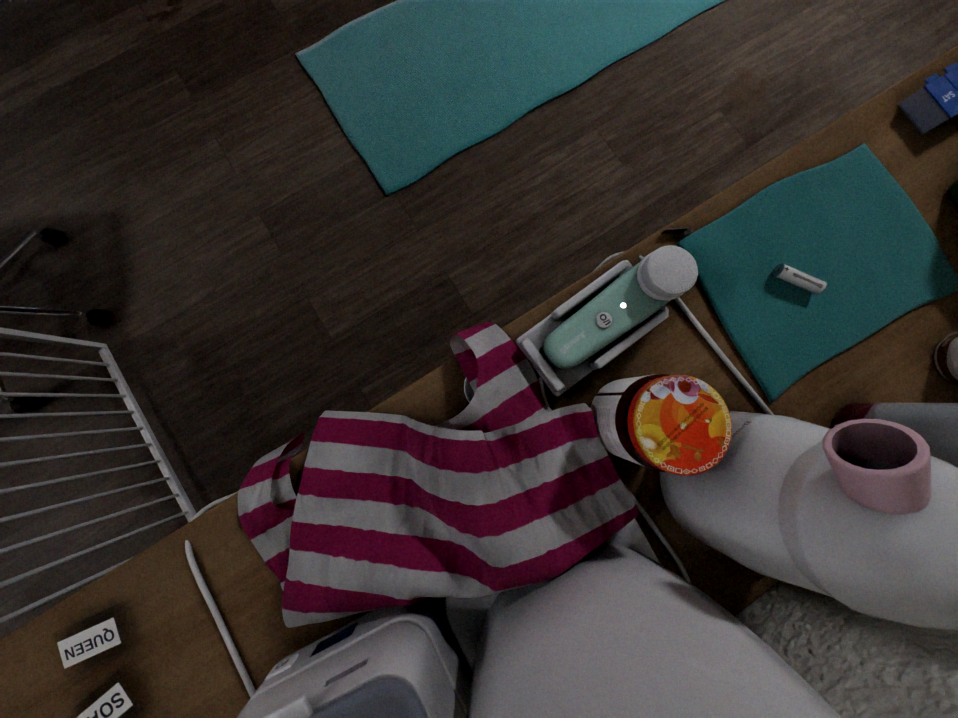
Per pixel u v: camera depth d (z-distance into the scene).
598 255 1.217
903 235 0.378
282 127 1.281
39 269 1.204
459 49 1.322
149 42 1.331
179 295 1.192
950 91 0.378
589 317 0.324
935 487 0.174
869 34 1.349
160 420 1.134
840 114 1.299
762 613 0.319
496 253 1.217
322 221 1.231
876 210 0.383
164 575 0.331
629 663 0.181
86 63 1.318
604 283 0.342
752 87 1.312
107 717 0.303
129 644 0.322
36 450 1.119
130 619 0.325
